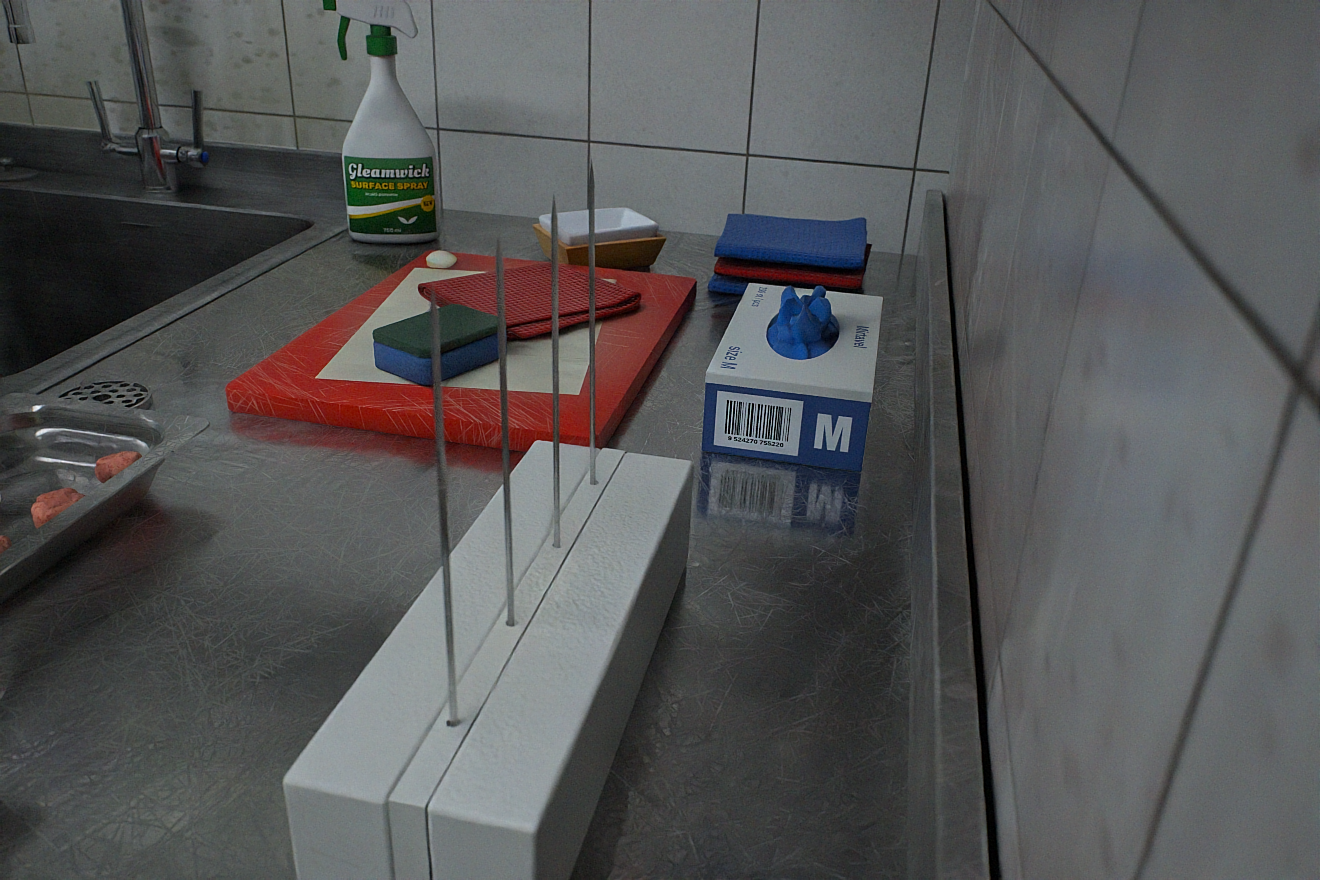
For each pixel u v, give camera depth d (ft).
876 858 1.534
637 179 4.447
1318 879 0.477
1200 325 0.754
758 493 2.485
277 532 2.247
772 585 2.147
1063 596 1.083
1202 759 0.638
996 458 1.720
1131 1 1.140
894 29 4.000
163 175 4.650
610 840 1.543
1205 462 0.704
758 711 1.806
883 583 2.170
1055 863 0.967
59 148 4.883
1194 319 0.770
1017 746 1.220
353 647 1.914
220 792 1.594
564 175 4.505
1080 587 1.014
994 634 1.492
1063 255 1.350
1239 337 0.672
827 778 1.673
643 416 2.835
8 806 1.553
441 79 4.440
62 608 1.981
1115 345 1.003
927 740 1.459
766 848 1.542
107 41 4.678
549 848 1.326
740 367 2.602
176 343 3.152
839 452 2.588
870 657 1.951
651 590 1.817
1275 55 0.675
